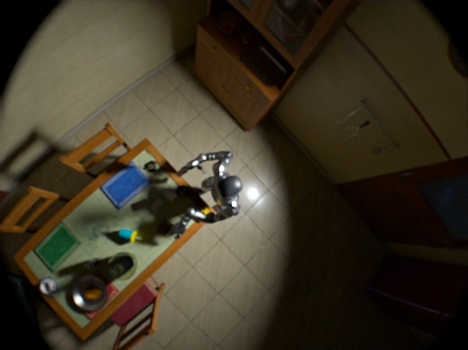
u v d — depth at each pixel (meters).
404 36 1.123
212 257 2.368
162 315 2.168
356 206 2.738
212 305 2.294
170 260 2.269
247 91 2.009
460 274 1.772
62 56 1.417
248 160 2.618
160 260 1.566
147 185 1.616
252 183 2.587
